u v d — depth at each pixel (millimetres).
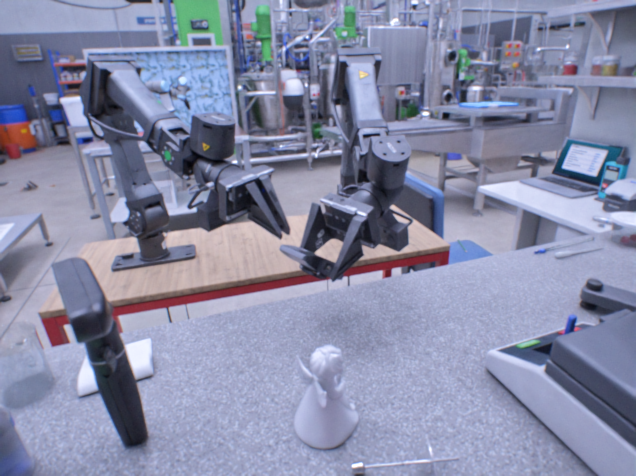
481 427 464
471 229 3362
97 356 395
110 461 436
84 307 330
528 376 470
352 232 562
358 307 713
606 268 815
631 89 1741
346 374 556
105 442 460
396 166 574
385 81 3632
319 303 729
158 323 2219
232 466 428
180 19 4381
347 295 752
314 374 427
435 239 970
